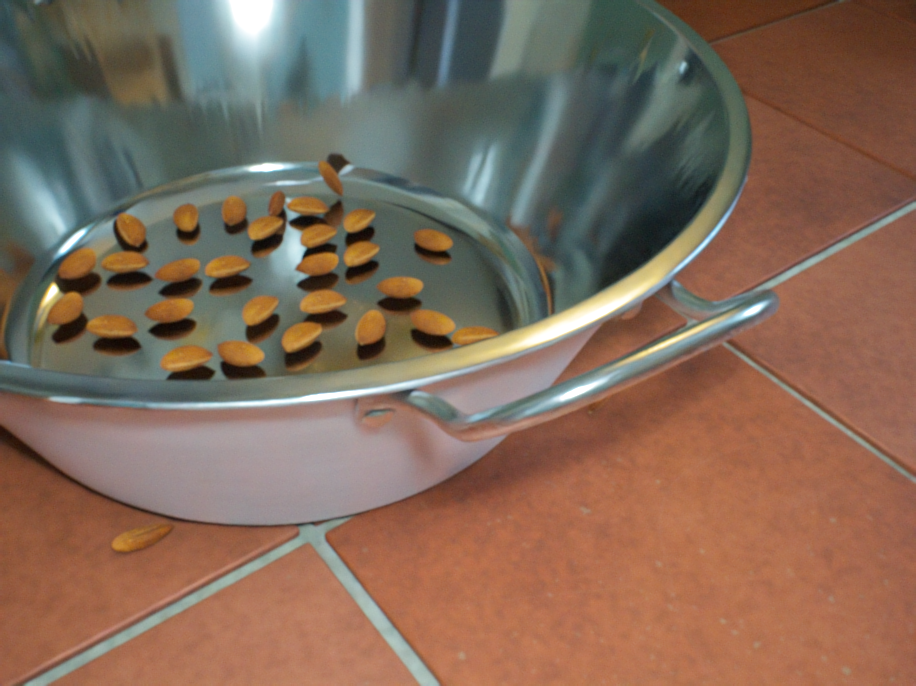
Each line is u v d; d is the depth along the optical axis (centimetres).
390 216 53.6
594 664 33.4
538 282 48.3
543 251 48.5
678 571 36.6
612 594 35.6
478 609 34.8
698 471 40.5
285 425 27.0
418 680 33.0
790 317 48.8
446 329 45.3
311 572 35.7
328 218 53.1
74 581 34.8
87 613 33.8
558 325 26.1
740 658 33.9
